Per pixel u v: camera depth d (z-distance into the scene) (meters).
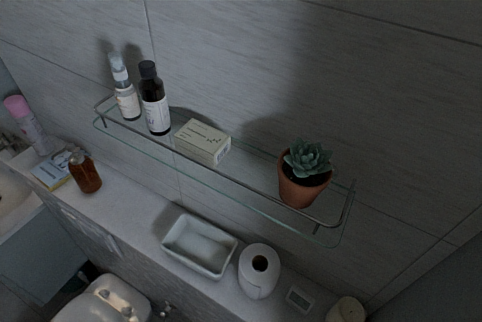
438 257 0.506
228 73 0.484
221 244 0.847
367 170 0.465
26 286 1.308
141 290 1.356
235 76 0.481
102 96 0.745
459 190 0.406
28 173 0.982
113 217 0.889
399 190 0.458
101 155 1.005
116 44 0.584
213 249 0.835
